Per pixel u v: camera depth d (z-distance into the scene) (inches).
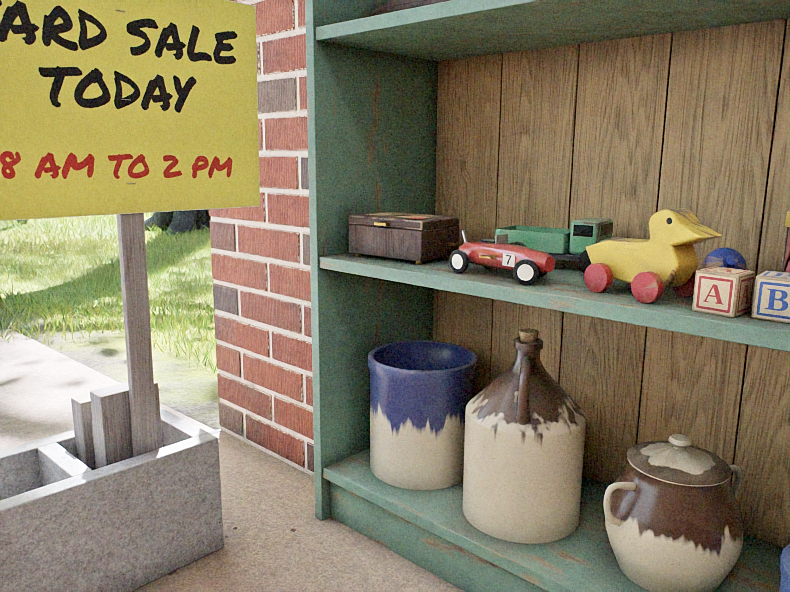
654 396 39.98
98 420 37.77
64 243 243.65
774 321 25.89
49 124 31.98
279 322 52.09
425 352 47.21
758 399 35.96
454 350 46.26
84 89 32.87
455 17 32.75
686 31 35.78
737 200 35.24
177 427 42.43
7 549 32.81
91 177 33.83
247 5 38.63
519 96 43.37
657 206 38.37
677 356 38.67
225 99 38.61
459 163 47.51
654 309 27.83
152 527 38.54
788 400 34.94
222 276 56.85
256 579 39.39
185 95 36.78
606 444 42.67
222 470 53.06
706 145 35.91
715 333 26.05
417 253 38.70
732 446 37.26
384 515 42.33
